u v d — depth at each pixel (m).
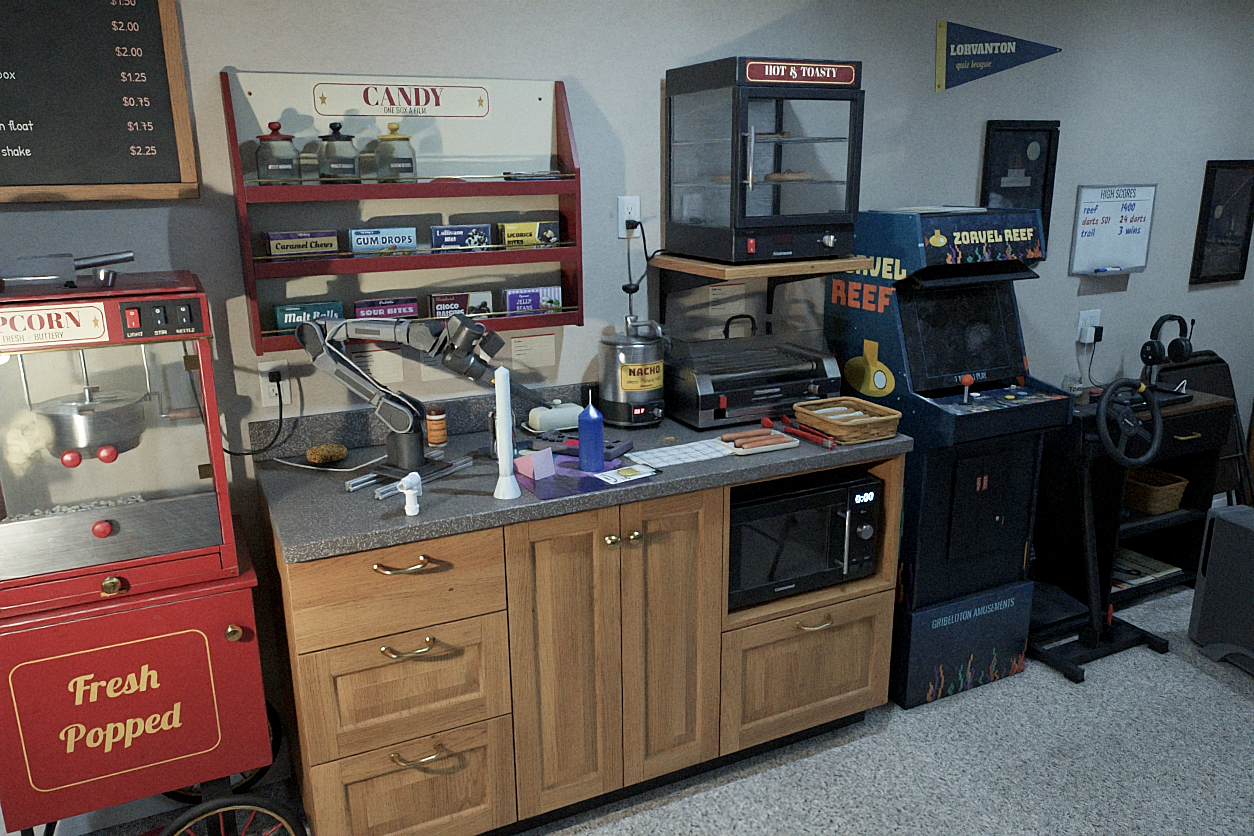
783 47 2.723
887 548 2.582
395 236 2.271
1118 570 3.626
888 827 2.348
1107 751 2.637
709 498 2.248
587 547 2.138
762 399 2.587
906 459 2.717
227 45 2.109
